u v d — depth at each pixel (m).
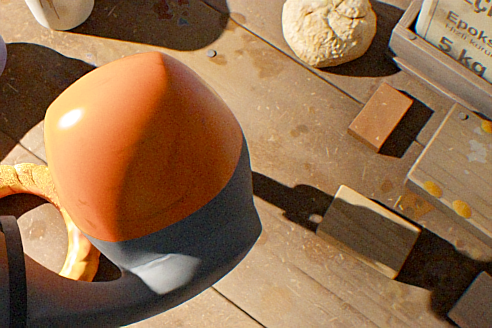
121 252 0.586
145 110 0.533
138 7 1.022
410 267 0.863
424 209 0.876
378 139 0.895
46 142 0.575
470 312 0.812
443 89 0.895
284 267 0.896
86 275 0.918
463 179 0.845
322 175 0.914
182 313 0.908
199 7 1.004
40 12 0.998
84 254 0.918
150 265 0.580
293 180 0.920
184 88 0.542
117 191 0.550
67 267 0.922
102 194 0.555
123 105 0.535
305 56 0.932
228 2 0.998
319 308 0.875
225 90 0.968
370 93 0.926
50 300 0.560
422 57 0.880
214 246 0.567
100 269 0.943
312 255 0.892
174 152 0.538
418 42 0.871
